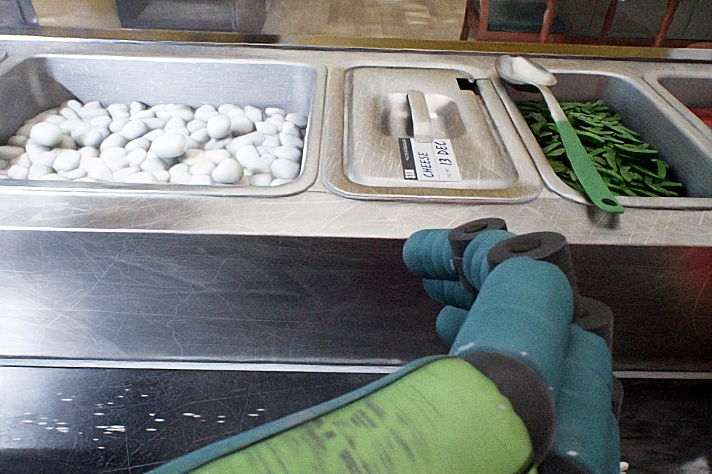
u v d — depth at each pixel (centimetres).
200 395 39.3
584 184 38.2
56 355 40.9
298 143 52.0
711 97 58.4
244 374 40.9
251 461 5.1
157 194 36.4
